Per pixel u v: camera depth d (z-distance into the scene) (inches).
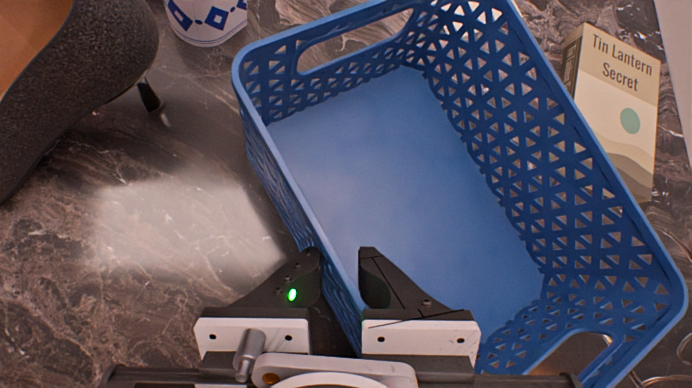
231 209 11.25
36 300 9.57
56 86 7.21
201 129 11.53
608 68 15.18
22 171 9.27
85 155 10.56
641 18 17.81
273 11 13.00
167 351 10.06
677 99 17.11
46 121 8.08
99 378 9.56
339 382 4.13
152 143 11.08
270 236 11.37
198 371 5.37
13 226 9.78
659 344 14.11
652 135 15.00
